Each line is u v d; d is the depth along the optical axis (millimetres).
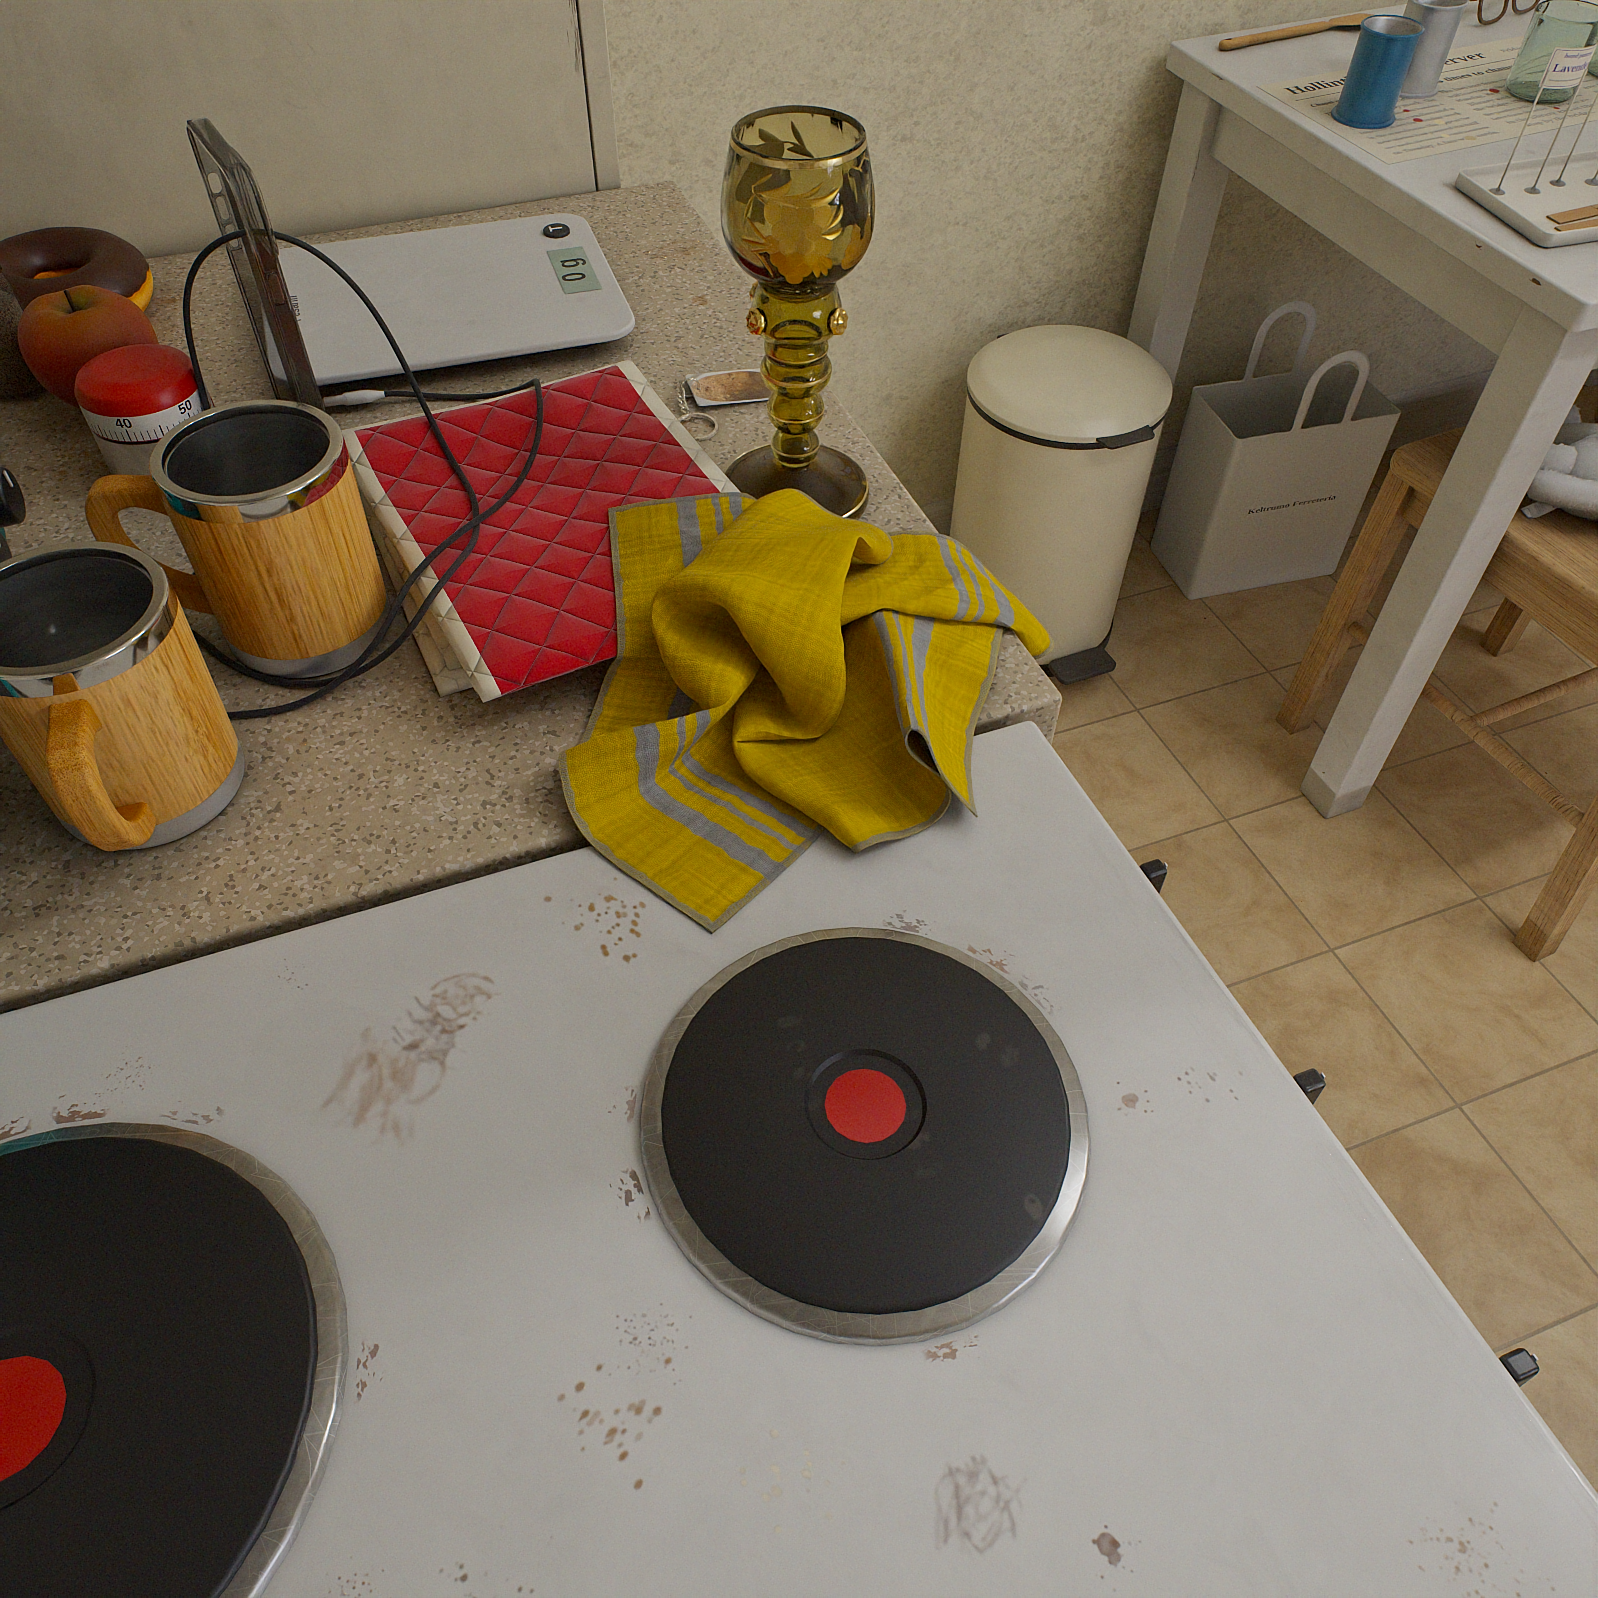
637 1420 394
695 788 566
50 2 776
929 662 596
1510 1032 1543
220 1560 363
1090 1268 426
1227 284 1945
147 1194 432
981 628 631
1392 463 1549
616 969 502
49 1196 432
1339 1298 421
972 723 592
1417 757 1840
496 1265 425
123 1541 366
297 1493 377
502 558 619
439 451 676
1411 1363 408
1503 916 1656
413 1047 479
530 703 602
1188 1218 438
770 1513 378
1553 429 1328
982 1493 382
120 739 496
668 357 807
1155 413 1660
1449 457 1537
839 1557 371
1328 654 1748
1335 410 2036
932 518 2049
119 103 823
